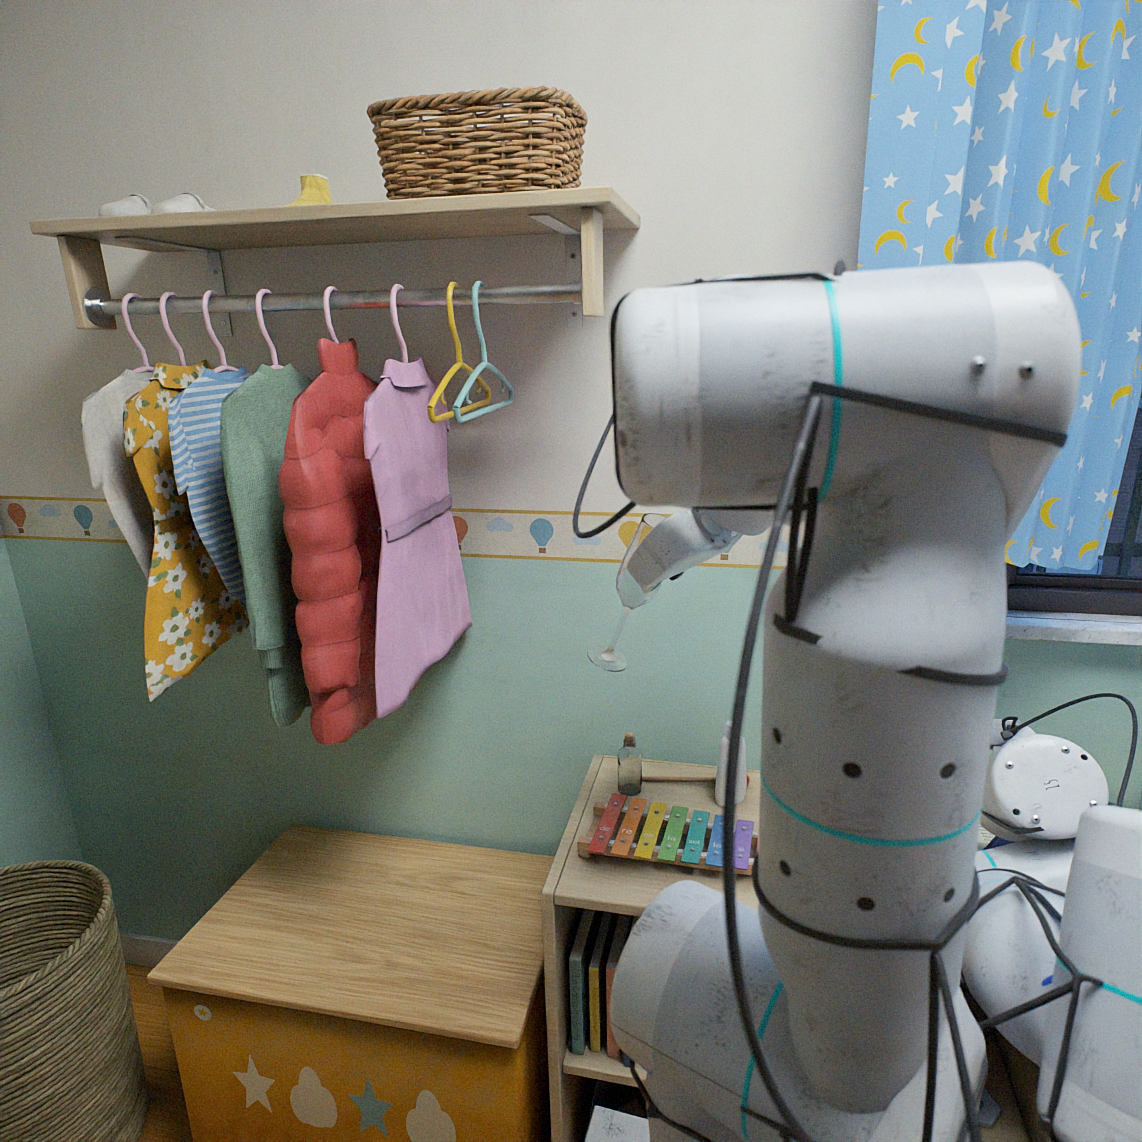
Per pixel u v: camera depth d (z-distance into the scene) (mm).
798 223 1065
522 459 1251
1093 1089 403
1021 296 300
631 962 494
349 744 1496
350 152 1170
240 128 1197
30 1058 1196
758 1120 434
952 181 901
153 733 1598
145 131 1231
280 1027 1187
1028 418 301
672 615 1272
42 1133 1238
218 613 1203
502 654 1364
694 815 1138
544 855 1445
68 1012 1233
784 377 304
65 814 1700
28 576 1549
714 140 1058
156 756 1615
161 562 1082
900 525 321
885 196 918
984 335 296
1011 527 339
